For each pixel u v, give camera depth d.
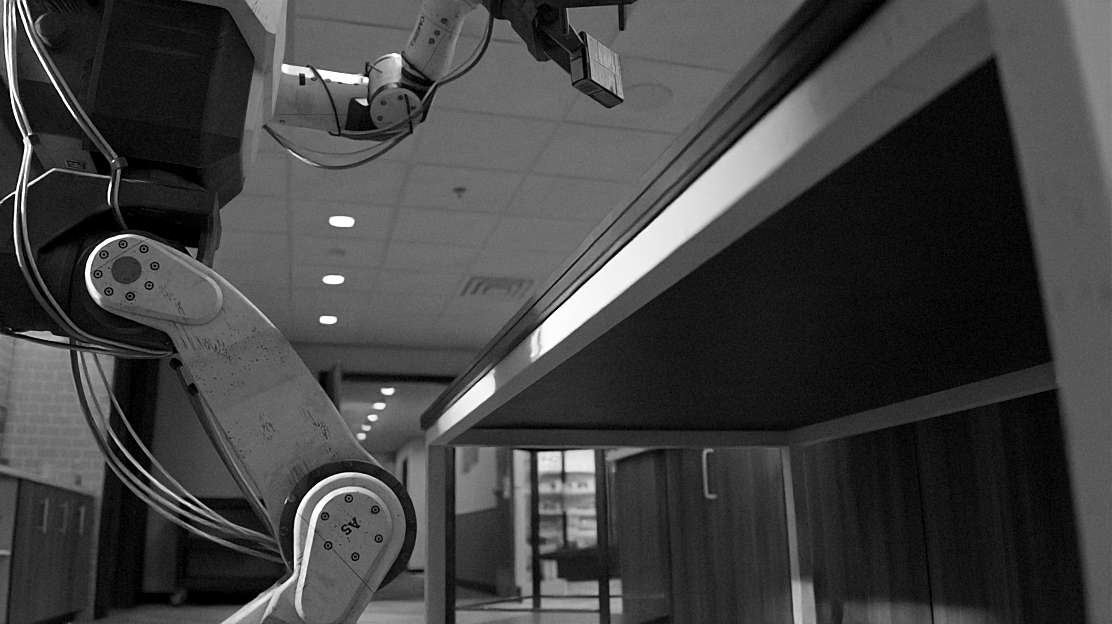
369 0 3.117
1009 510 1.503
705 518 2.688
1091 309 0.275
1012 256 0.768
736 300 0.892
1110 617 0.257
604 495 2.319
